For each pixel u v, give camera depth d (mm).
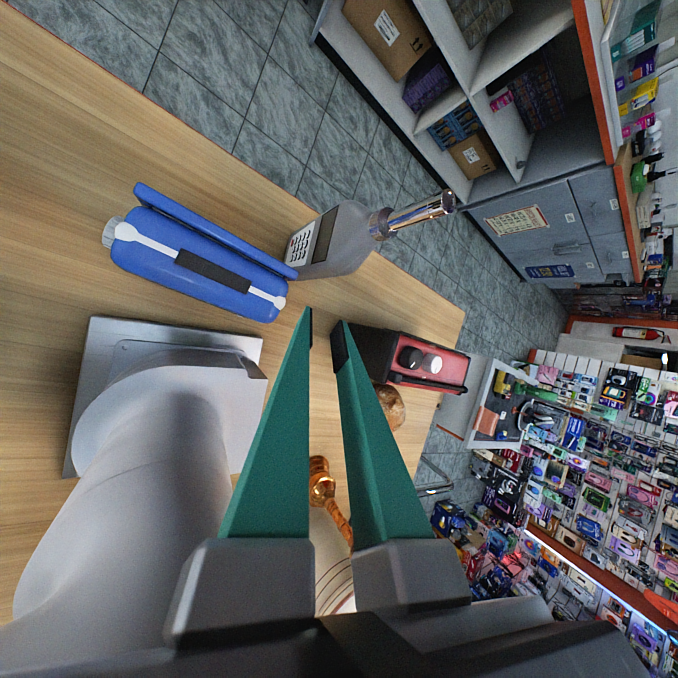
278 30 1063
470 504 2946
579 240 1785
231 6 961
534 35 928
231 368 217
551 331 3614
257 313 190
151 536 79
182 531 82
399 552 54
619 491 2933
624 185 1269
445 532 2310
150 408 164
